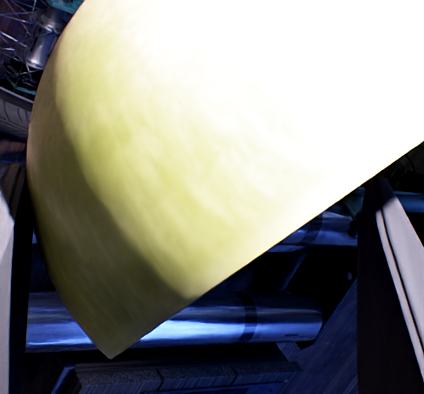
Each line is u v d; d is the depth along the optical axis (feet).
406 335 0.413
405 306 0.421
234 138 0.380
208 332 6.955
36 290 6.746
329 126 0.374
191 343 6.944
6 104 3.749
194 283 0.391
